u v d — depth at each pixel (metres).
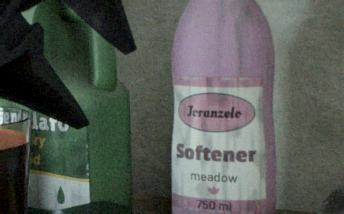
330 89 0.915
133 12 1.005
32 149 0.906
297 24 0.919
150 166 1.031
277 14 0.927
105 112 0.884
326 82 0.916
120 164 0.909
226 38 0.818
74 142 0.882
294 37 0.923
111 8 0.667
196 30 0.829
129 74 1.022
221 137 0.837
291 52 0.927
